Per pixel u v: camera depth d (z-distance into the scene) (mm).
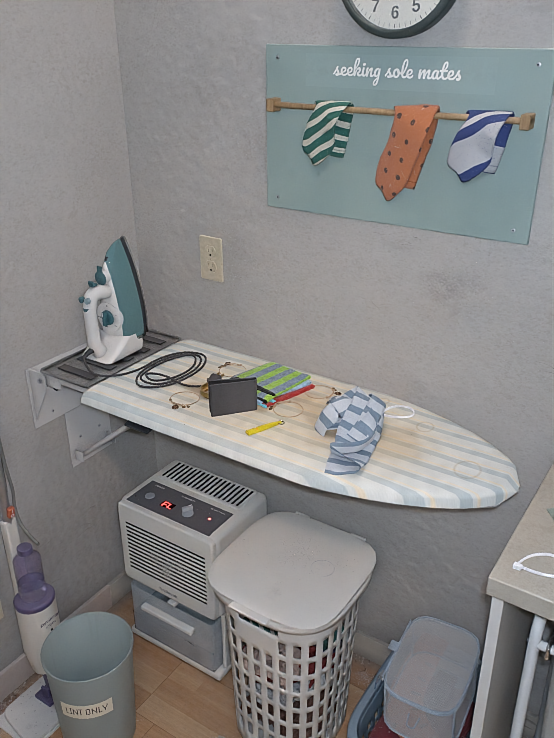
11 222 1633
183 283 1943
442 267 1514
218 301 1897
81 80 1701
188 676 2033
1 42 1511
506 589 1055
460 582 1803
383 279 1602
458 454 1395
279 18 1509
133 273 1763
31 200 1664
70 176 1740
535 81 1277
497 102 1324
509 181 1364
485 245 1446
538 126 1301
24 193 1644
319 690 1675
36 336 1771
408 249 1542
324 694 1702
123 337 1780
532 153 1324
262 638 1620
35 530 1928
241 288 1837
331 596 1589
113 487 2153
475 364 1556
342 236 1618
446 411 1640
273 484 2043
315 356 1788
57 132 1679
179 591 1931
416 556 1850
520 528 1163
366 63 1430
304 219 1657
